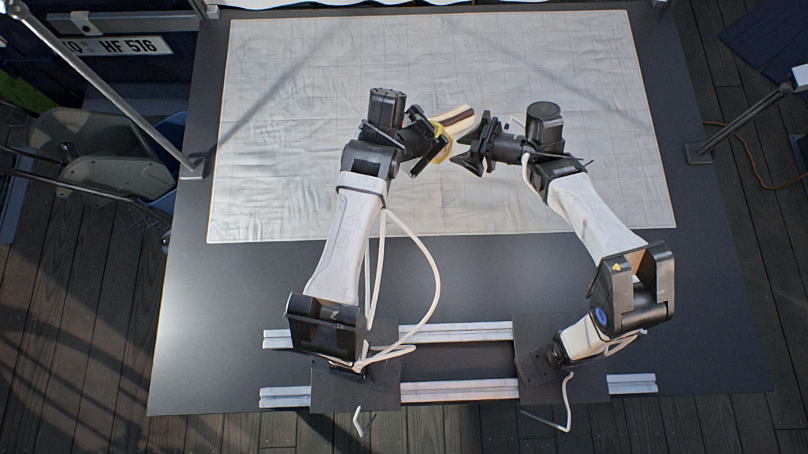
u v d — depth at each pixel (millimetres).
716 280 1061
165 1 1626
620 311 581
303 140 1169
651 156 1160
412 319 1029
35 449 1731
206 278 1056
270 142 1167
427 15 1296
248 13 1296
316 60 1246
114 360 1834
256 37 1269
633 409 1786
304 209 1110
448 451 1736
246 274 1060
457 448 1739
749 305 1043
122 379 1811
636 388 947
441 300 1043
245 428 1757
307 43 1264
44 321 1881
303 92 1214
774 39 2331
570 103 1207
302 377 989
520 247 1083
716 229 1100
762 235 2013
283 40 1267
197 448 1735
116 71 2008
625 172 1145
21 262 1959
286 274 1060
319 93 1213
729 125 1030
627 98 1213
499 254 1078
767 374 996
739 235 2013
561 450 1739
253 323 1025
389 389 929
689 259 1076
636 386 948
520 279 1059
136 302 1907
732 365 1001
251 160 1151
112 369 1823
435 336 978
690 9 2404
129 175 1473
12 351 1843
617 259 572
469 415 1776
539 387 941
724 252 1082
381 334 973
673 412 1783
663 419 1775
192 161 1137
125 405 1781
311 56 1250
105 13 1510
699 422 1775
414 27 1283
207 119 1188
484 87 1222
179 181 1133
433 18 1293
